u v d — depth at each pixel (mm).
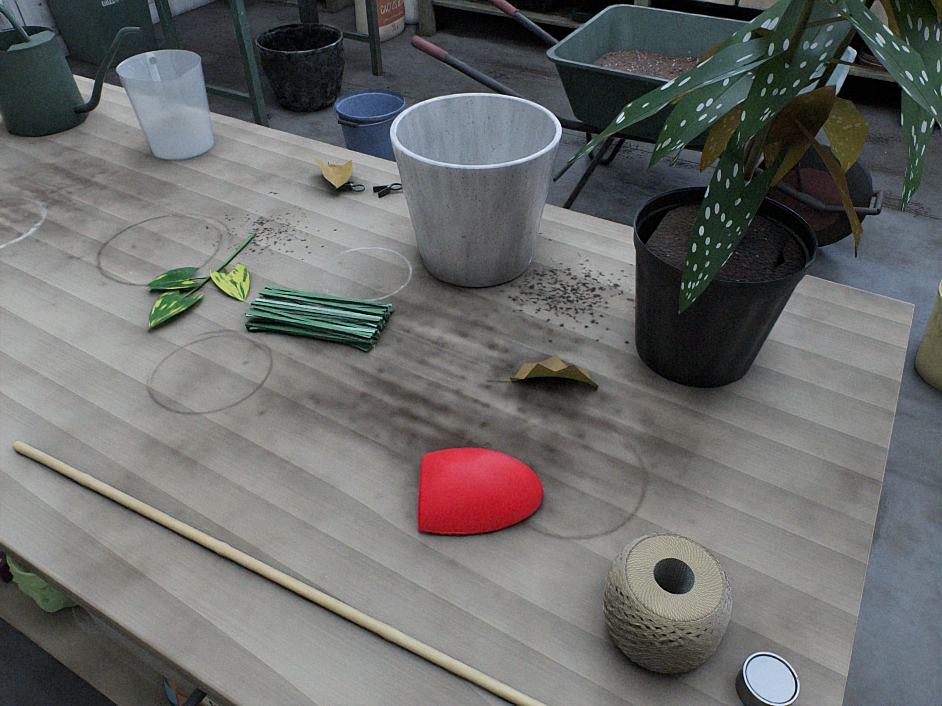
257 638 535
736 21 2482
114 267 896
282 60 3189
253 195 1026
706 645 479
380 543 595
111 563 584
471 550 589
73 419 703
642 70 2487
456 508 587
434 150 879
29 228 967
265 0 4708
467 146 894
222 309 831
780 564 576
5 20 3778
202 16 4491
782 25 497
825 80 611
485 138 888
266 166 1092
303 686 508
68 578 574
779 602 552
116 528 609
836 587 560
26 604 1262
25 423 700
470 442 675
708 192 564
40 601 1186
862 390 721
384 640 533
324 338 787
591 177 2895
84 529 608
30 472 655
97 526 610
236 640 534
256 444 677
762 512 613
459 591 562
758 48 517
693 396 717
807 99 550
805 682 506
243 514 618
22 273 889
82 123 1214
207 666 520
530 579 569
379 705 498
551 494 630
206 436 685
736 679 504
